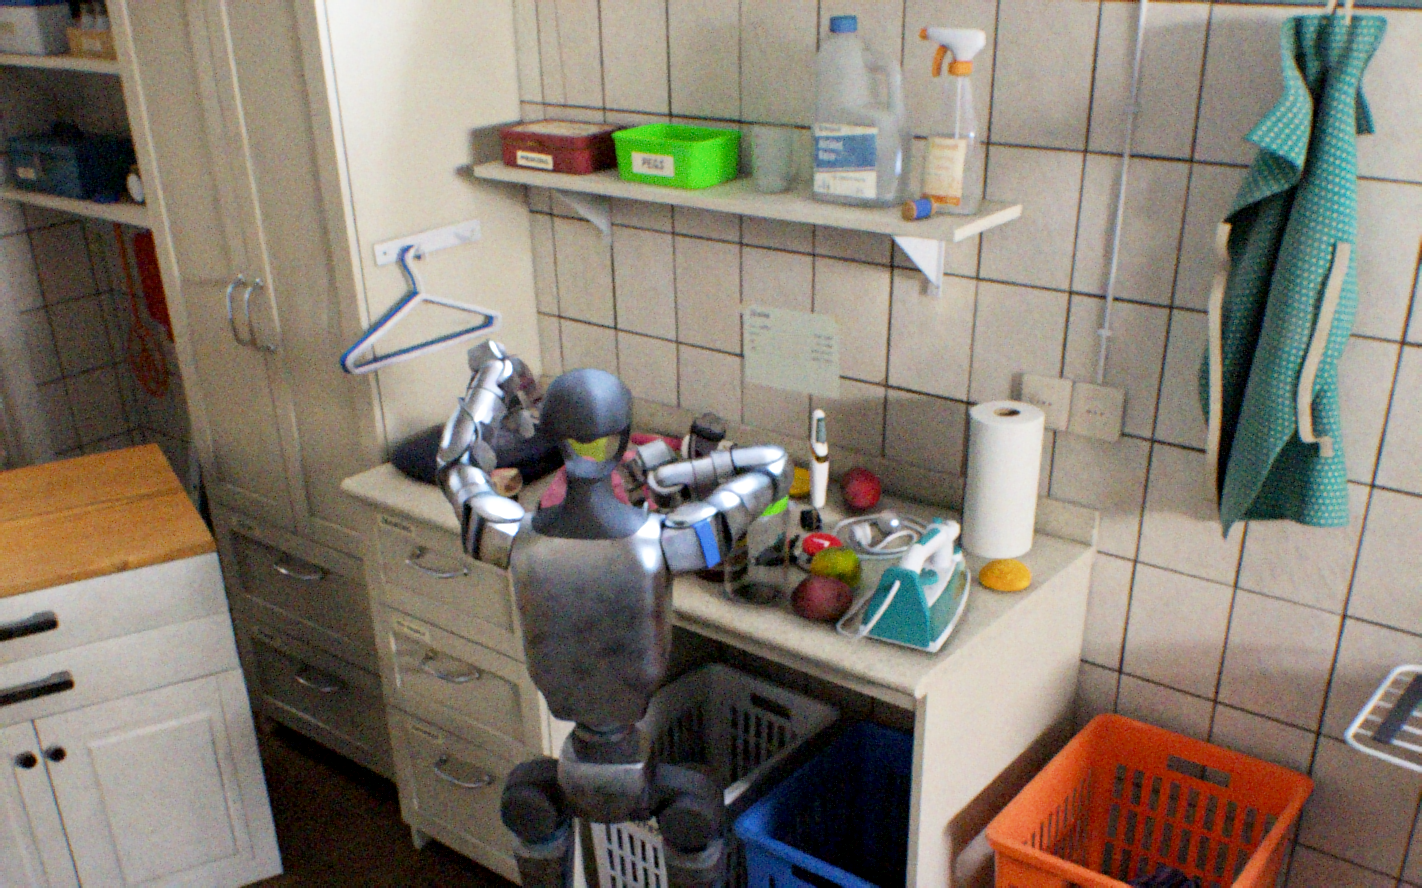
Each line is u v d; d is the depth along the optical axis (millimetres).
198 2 2536
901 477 2462
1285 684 2171
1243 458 1971
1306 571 2082
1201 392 1989
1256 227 1883
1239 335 1929
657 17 2452
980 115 2139
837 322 2446
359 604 2982
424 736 2835
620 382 1773
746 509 1859
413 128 2555
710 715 2904
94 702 2668
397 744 2917
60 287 3908
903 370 2398
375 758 3173
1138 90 1975
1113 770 2370
